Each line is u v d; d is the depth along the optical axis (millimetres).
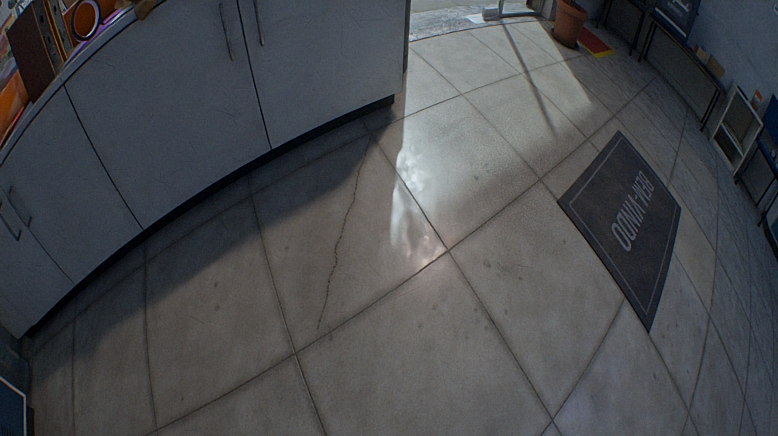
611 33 2142
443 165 908
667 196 902
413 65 1238
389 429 524
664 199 890
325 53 741
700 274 686
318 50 723
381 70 886
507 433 511
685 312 612
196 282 664
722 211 899
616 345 591
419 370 590
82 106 354
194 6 455
